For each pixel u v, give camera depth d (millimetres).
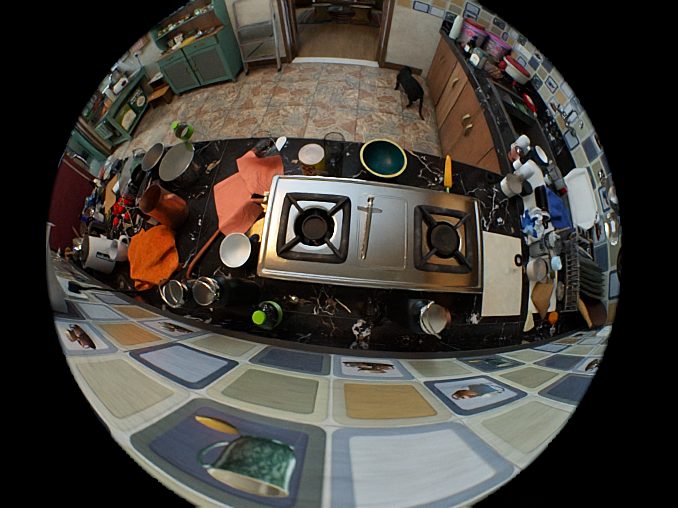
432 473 95
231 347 409
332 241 579
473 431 147
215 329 496
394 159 704
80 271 517
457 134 1284
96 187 688
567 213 702
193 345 352
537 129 851
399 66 1744
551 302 631
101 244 552
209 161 741
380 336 631
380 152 712
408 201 598
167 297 385
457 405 221
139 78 1234
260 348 446
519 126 1046
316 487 88
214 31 1016
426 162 734
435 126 1657
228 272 666
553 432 53
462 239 579
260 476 91
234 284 471
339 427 185
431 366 418
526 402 164
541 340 474
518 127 1046
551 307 627
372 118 1660
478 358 454
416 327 417
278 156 686
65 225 502
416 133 1636
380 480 98
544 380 206
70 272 390
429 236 684
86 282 435
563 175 757
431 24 1043
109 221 709
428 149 1607
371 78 1770
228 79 1815
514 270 661
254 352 408
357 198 600
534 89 764
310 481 95
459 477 77
